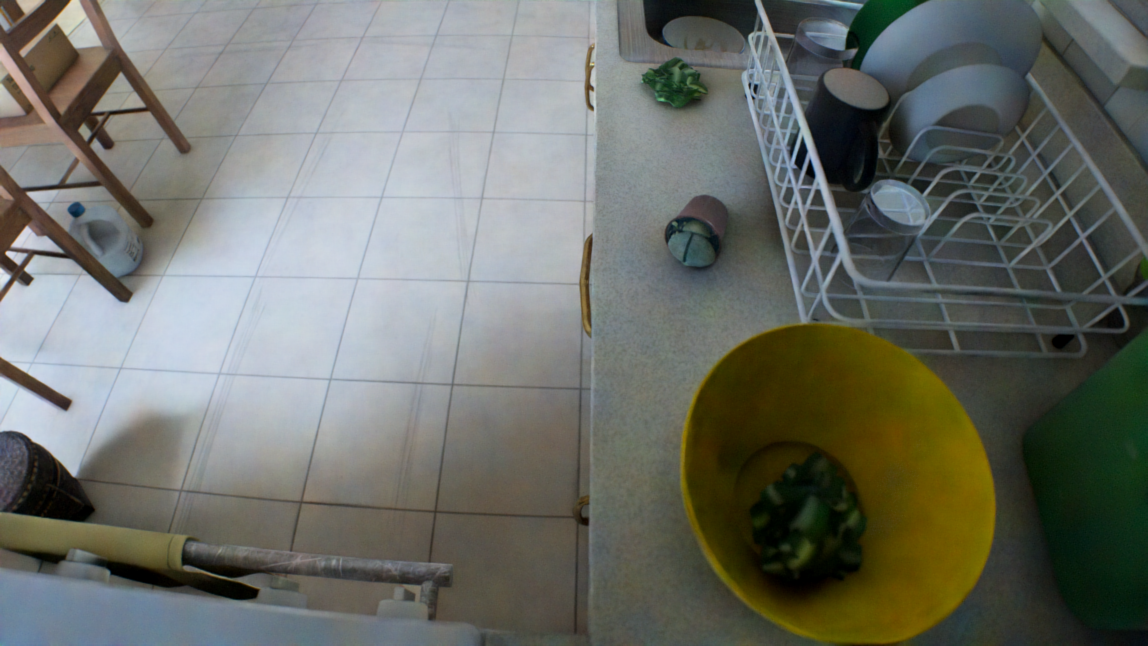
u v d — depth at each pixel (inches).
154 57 89.81
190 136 77.89
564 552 49.68
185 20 96.66
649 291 20.70
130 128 79.06
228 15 97.21
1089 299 15.28
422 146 76.98
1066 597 14.82
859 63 24.37
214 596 45.61
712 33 40.14
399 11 96.98
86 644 13.73
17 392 54.71
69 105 54.63
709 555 12.16
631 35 29.70
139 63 88.89
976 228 23.33
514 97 83.38
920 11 19.30
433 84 84.78
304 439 54.11
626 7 31.30
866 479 16.39
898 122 21.60
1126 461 13.12
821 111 20.83
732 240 22.17
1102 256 22.87
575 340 61.38
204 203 70.54
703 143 25.20
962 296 21.23
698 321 20.09
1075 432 15.13
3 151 76.30
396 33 92.81
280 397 56.35
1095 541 13.93
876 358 15.76
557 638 14.54
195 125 79.28
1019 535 16.17
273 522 49.58
